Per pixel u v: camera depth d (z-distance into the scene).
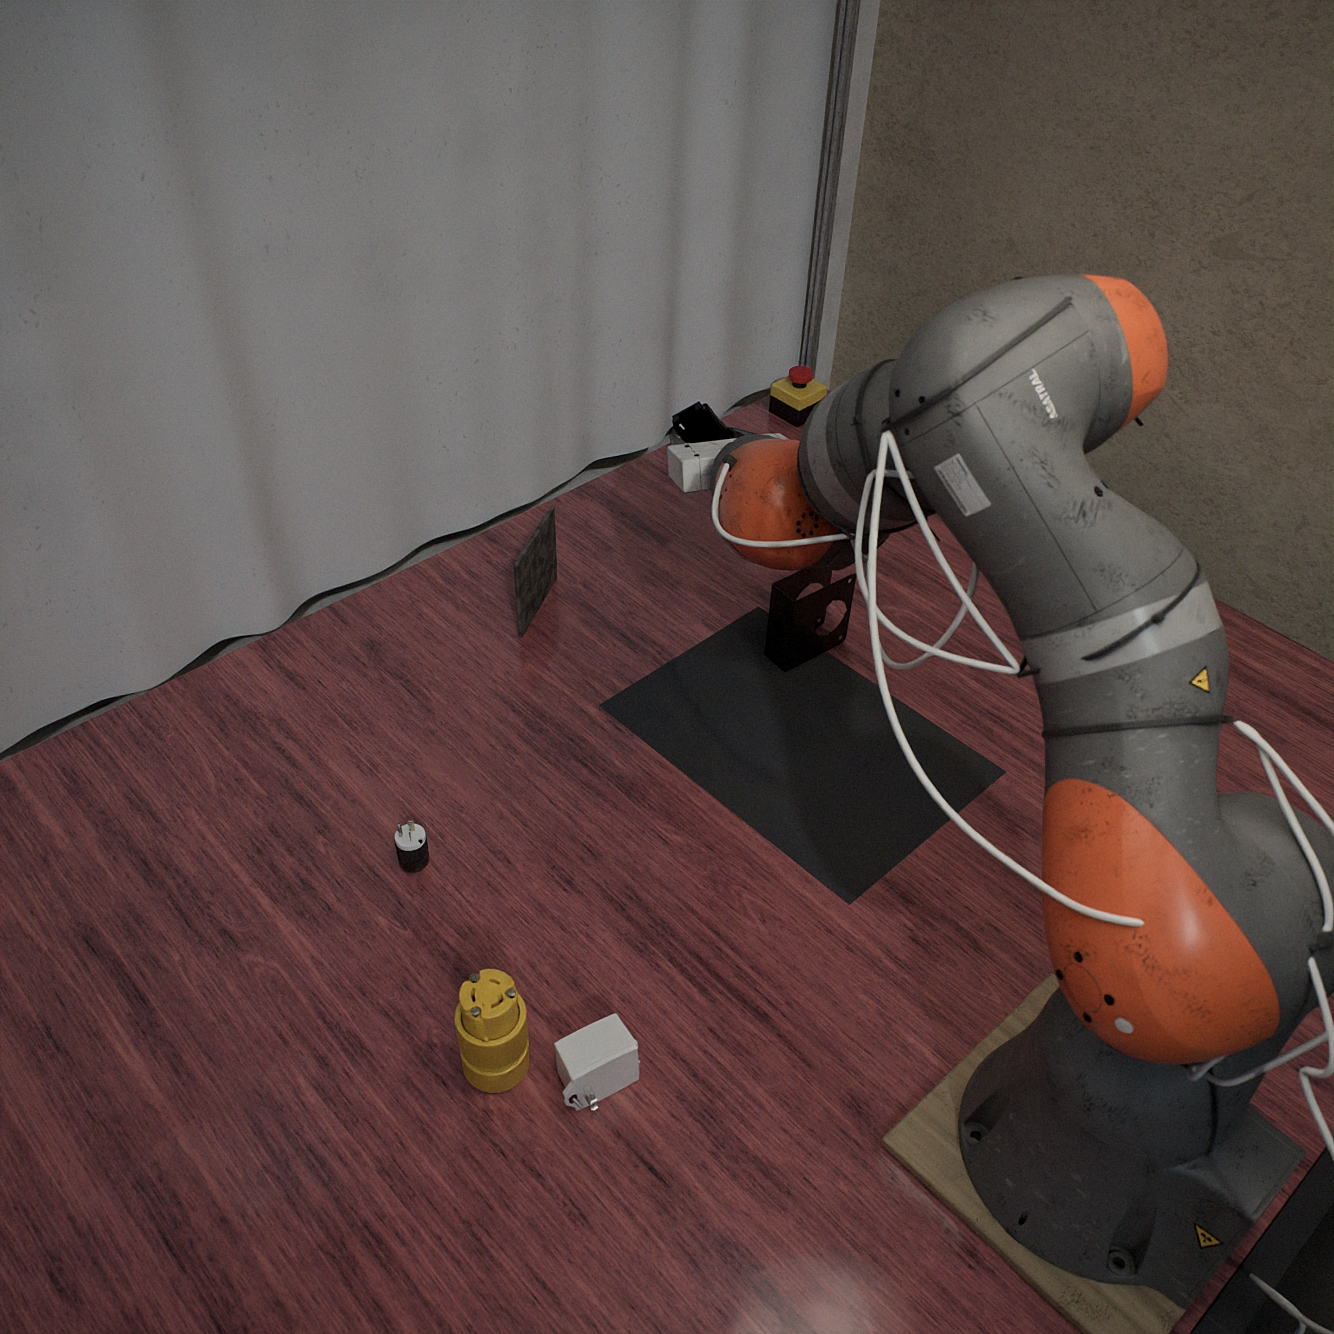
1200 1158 0.999
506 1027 1.139
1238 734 1.587
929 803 1.485
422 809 1.454
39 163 1.197
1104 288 0.876
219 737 1.528
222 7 1.240
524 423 1.814
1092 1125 1.000
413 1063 1.218
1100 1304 1.059
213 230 1.353
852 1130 1.181
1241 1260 1.103
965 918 1.365
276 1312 1.047
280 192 1.379
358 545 1.723
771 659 1.660
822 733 1.565
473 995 1.146
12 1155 1.138
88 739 1.519
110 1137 1.154
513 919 1.345
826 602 1.609
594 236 1.740
